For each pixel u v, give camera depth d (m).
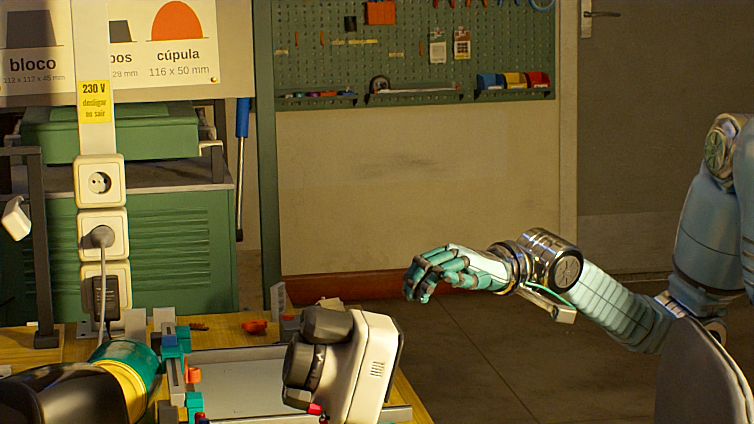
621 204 6.176
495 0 5.797
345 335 1.756
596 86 6.062
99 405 1.975
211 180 2.989
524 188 5.985
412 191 5.915
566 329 5.492
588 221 6.166
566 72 5.905
